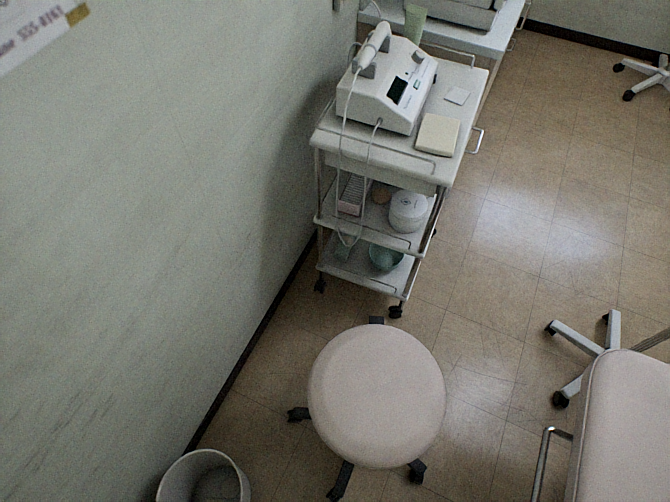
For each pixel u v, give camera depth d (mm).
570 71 2424
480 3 1146
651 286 1693
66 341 653
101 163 588
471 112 1050
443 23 1239
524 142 2112
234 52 776
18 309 551
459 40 1199
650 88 2356
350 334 1052
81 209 585
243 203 1038
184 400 1150
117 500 1005
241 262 1160
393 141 991
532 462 1348
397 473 1324
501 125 2174
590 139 2132
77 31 485
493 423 1408
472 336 1568
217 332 1187
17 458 649
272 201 1203
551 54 2507
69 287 618
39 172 506
